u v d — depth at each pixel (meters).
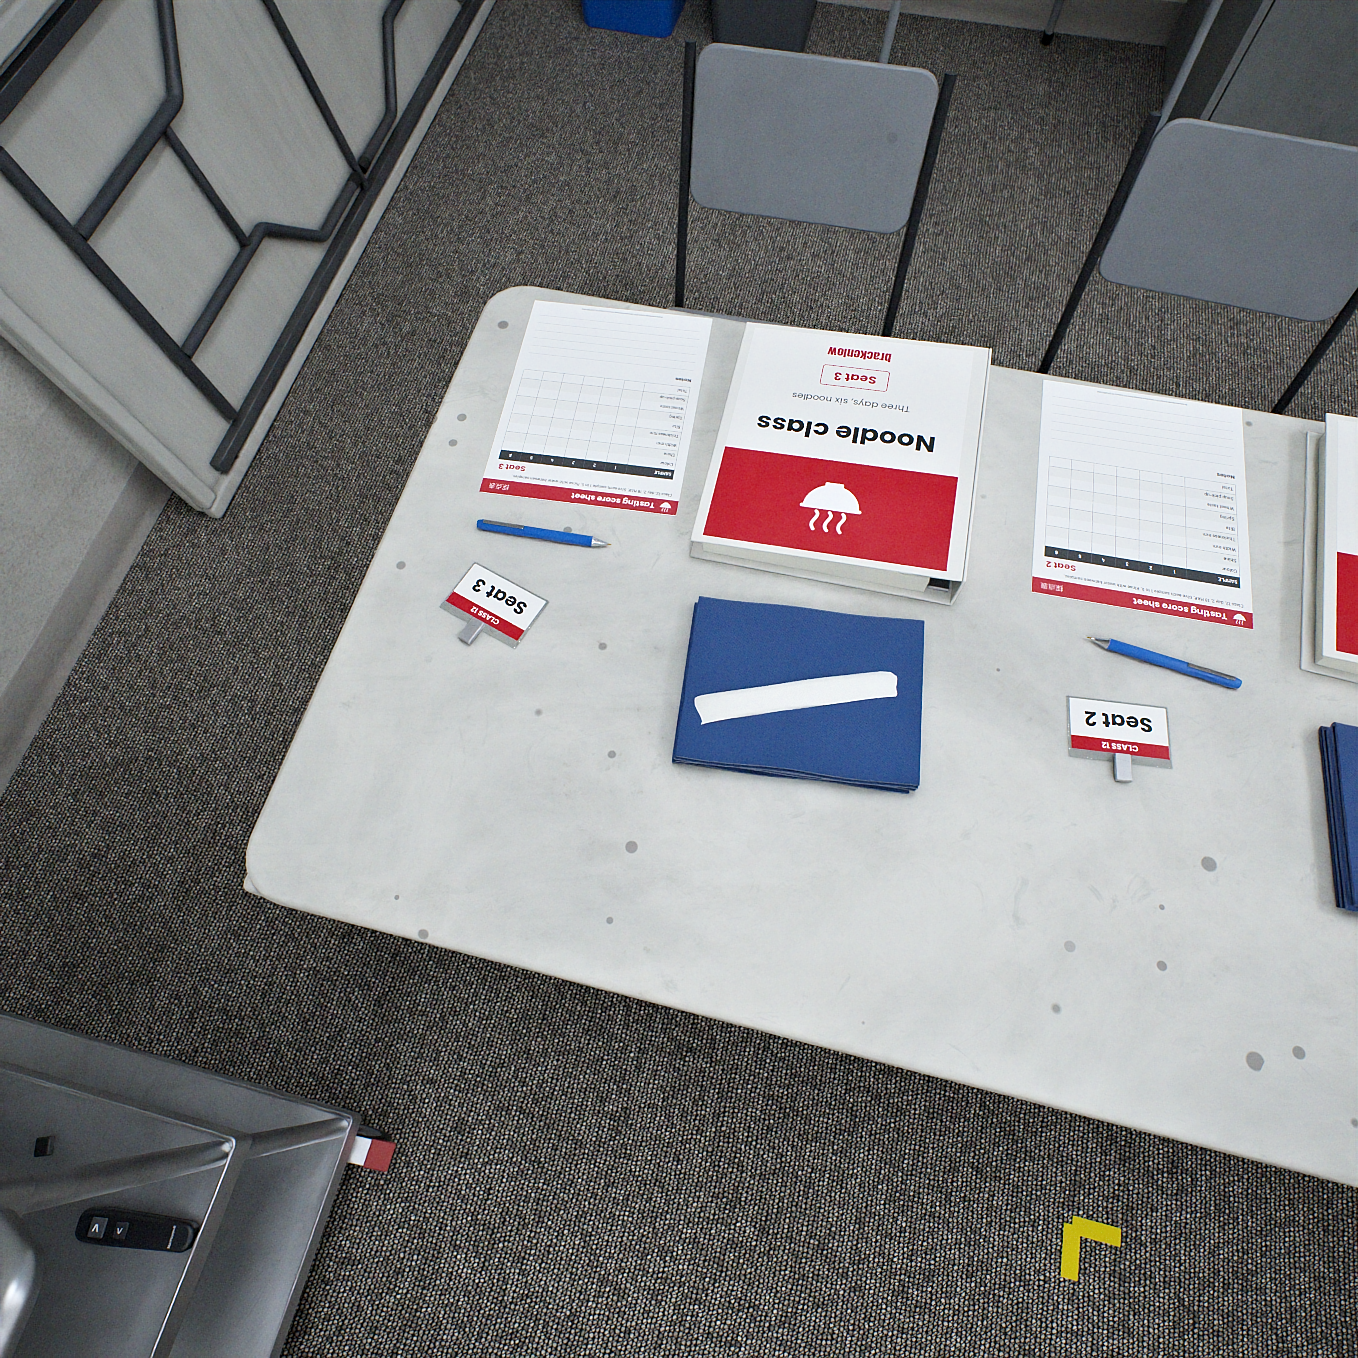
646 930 0.757
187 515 1.821
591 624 0.876
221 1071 1.399
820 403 0.930
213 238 1.702
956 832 0.786
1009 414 0.970
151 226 1.569
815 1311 1.260
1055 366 1.937
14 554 1.523
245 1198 1.171
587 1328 1.256
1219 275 1.195
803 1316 1.258
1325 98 1.881
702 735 0.801
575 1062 1.395
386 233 2.136
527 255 2.099
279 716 1.639
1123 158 2.196
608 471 0.948
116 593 1.750
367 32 2.026
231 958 1.468
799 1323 1.255
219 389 1.772
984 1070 0.709
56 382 1.454
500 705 0.843
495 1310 1.267
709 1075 1.384
